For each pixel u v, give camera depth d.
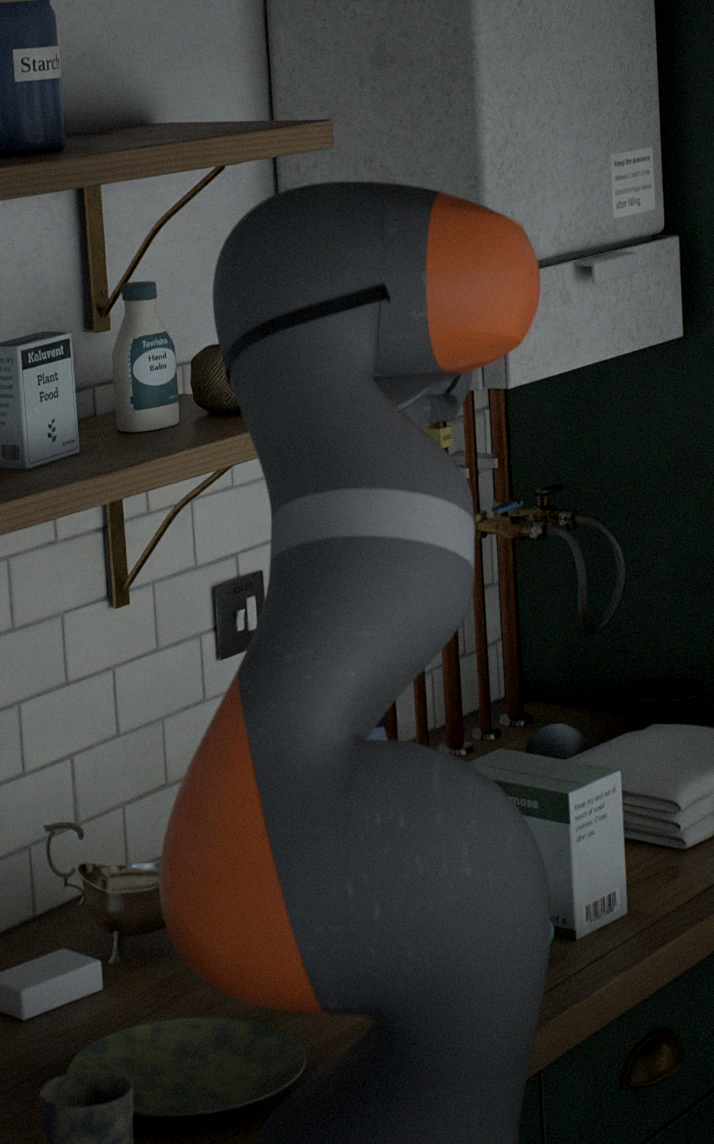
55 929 2.839
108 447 2.723
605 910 2.751
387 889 1.665
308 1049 2.488
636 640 3.473
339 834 1.678
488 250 1.876
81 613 2.923
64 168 2.529
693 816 2.968
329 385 1.831
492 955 1.680
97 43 2.929
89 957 2.668
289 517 1.812
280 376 1.841
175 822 1.742
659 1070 2.677
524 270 1.893
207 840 1.713
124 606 2.980
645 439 3.425
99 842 2.956
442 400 2.279
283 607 1.780
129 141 2.711
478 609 3.408
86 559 2.927
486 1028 1.688
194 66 3.062
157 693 3.029
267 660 1.762
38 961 2.666
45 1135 2.180
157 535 2.913
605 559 3.484
